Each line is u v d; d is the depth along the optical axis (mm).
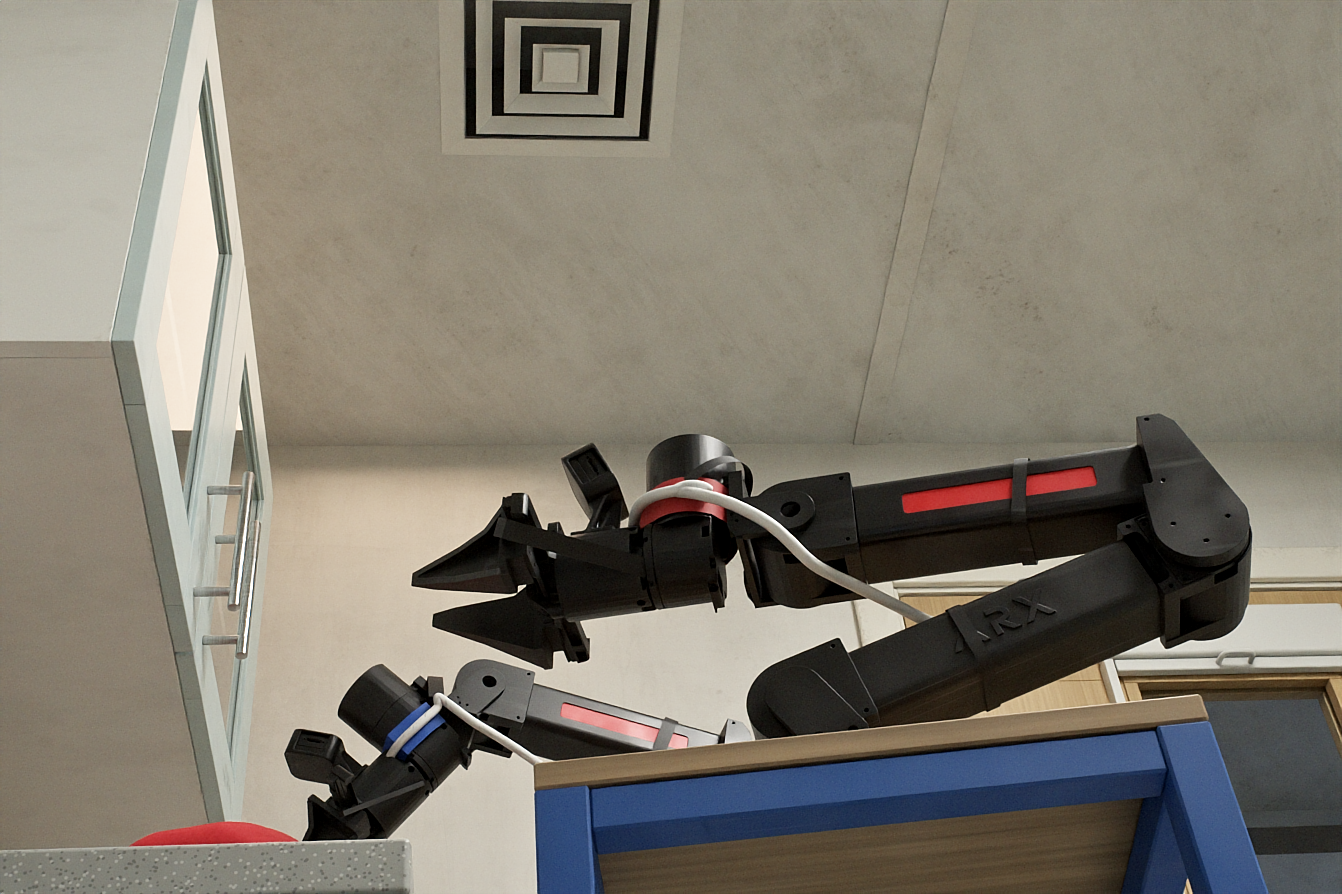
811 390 2711
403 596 2522
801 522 1135
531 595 1182
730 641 2514
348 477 2669
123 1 1698
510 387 2653
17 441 1450
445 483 2676
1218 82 2358
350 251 2442
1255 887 823
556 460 2727
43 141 1543
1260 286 2632
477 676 1633
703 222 2457
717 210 2443
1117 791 880
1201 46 2314
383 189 2370
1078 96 2355
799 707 1037
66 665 1664
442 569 1184
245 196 2360
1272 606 2601
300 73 2230
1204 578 1055
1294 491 2810
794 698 1041
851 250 2516
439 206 2399
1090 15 2266
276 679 2407
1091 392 2766
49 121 1563
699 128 2342
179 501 1595
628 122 2316
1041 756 879
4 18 1664
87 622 1622
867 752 885
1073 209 2495
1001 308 2621
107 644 1647
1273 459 2855
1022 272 2573
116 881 858
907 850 954
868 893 984
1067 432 2827
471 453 2723
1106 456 1134
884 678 1056
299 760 1594
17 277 1422
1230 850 836
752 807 869
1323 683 2561
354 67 2230
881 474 2762
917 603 2592
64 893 851
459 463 2706
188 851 872
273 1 2153
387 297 2507
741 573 2602
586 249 2474
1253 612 2590
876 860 959
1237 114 2399
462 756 1603
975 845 956
